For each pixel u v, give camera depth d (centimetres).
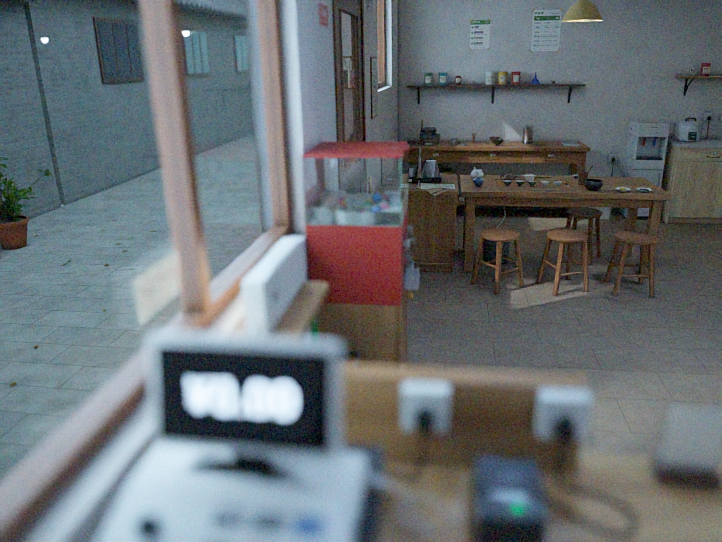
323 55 263.6
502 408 108.4
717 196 587.8
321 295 180.0
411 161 629.6
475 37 618.5
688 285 442.3
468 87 637.2
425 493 107.7
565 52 610.5
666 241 548.8
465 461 113.7
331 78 283.1
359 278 242.8
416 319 395.4
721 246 531.2
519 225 611.0
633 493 105.9
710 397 296.0
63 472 98.0
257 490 86.0
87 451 104.9
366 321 249.3
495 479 96.5
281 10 214.4
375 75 441.6
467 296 431.6
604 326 378.4
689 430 105.4
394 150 235.2
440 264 476.4
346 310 248.8
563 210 667.4
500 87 632.4
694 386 306.5
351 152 232.4
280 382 84.9
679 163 582.4
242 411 86.2
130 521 82.3
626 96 616.4
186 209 147.2
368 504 91.1
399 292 242.4
